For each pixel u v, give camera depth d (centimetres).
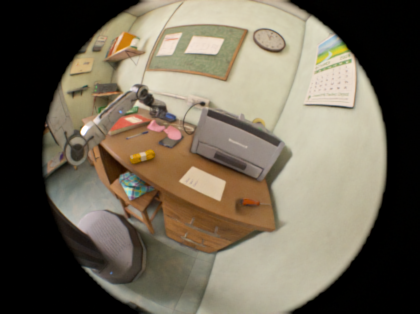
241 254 38.4
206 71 65.4
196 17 35.2
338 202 11.2
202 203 27.4
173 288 28.3
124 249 28.3
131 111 72.3
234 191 35.7
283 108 65.8
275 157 39.6
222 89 71.3
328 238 8.7
